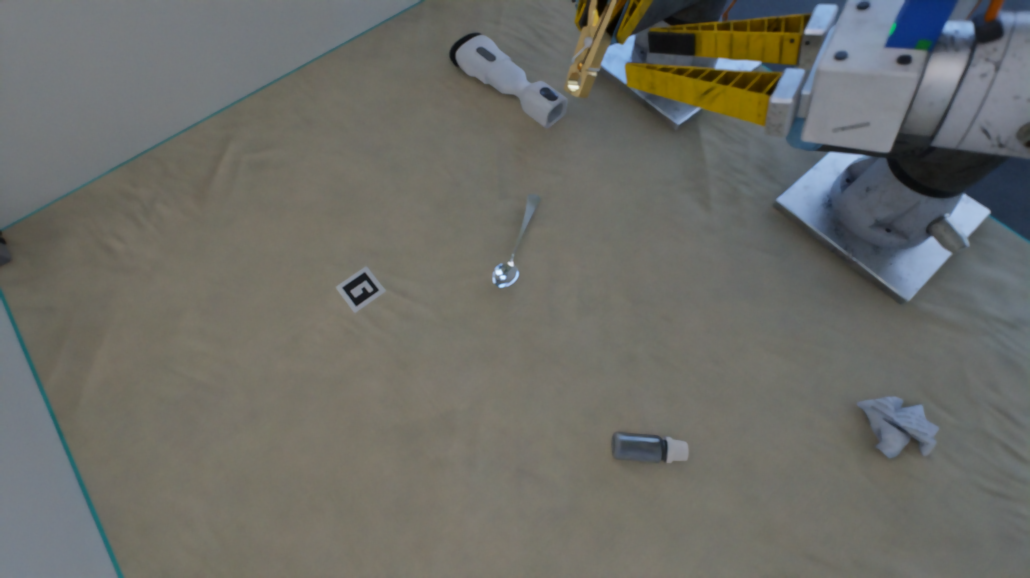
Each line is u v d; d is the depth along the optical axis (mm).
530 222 644
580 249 625
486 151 695
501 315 589
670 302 592
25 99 576
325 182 678
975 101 224
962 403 535
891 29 244
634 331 578
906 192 545
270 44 719
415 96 742
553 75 755
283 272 620
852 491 501
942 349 561
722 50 317
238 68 713
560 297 598
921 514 490
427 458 522
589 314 588
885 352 561
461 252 627
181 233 647
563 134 706
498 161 687
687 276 606
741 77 282
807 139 281
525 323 584
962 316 578
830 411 535
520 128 712
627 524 492
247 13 669
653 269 611
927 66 233
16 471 461
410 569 479
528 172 678
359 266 621
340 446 529
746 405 539
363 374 562
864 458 514
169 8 607
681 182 666
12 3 513
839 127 266
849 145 271
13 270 628
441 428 535
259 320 593
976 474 505
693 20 641
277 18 700
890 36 236
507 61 734
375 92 747
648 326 580
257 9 674
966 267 604
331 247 634
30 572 407
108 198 673
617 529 490
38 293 614
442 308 595
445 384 555
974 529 484
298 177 682
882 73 234
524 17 812
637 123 712
